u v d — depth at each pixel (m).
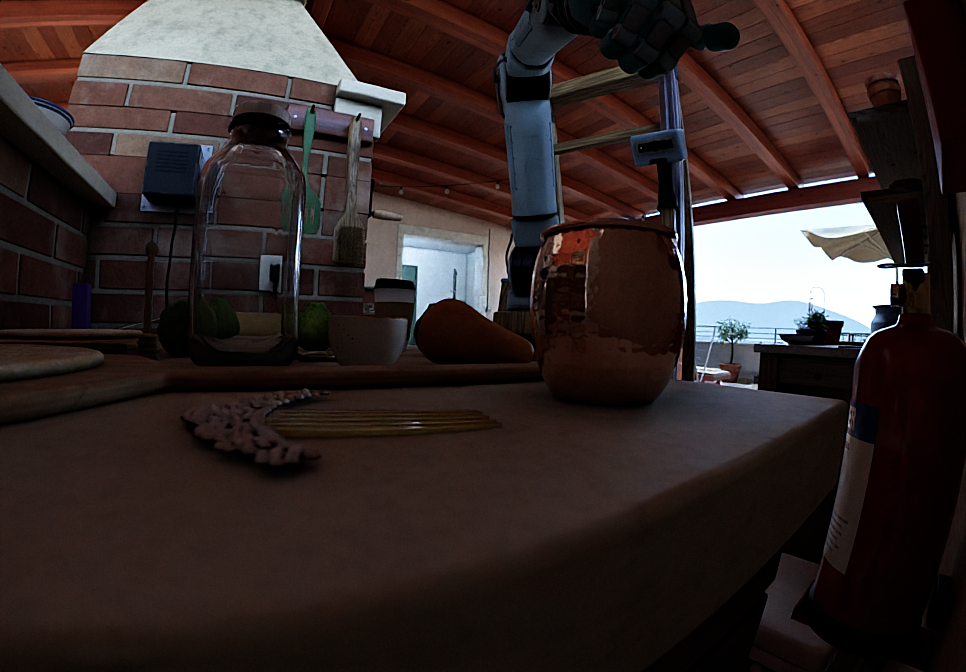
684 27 0.213
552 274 0.206
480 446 0.130
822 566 0.369
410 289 0.605
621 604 0.079
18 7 1.101
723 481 0.101
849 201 2.476
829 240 3.653
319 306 0.552
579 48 2.010
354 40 2.089
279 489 0.085
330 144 0.948
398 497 0.087
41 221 0.466
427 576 0.058
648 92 2.301
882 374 0.316
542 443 0.135
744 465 0.110
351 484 0.093
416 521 0.076
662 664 0.134
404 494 0.089
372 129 0.981
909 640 0.257
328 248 0.965
